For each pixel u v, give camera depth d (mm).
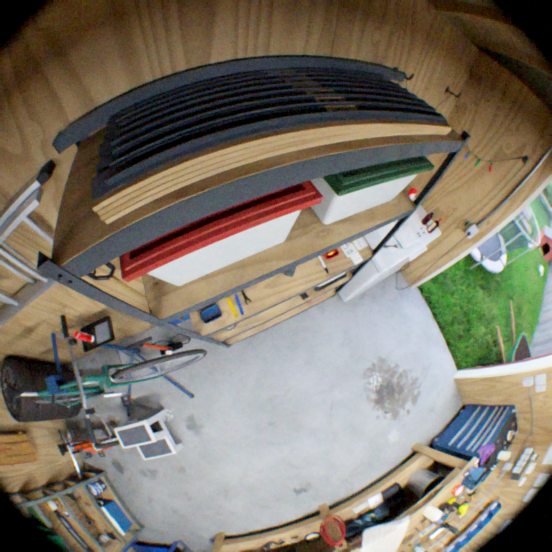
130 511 924
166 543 740
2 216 275
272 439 1530
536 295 1957
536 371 582
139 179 239
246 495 1252
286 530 931
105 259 274
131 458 1305
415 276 1997
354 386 1728
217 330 1052
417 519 461
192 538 872
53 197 445
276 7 272
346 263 1211
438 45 381
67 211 268
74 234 247
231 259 671
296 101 307
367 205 778
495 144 671
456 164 1067
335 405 1660
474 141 822
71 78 208
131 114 311
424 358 1803
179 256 421
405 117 341
